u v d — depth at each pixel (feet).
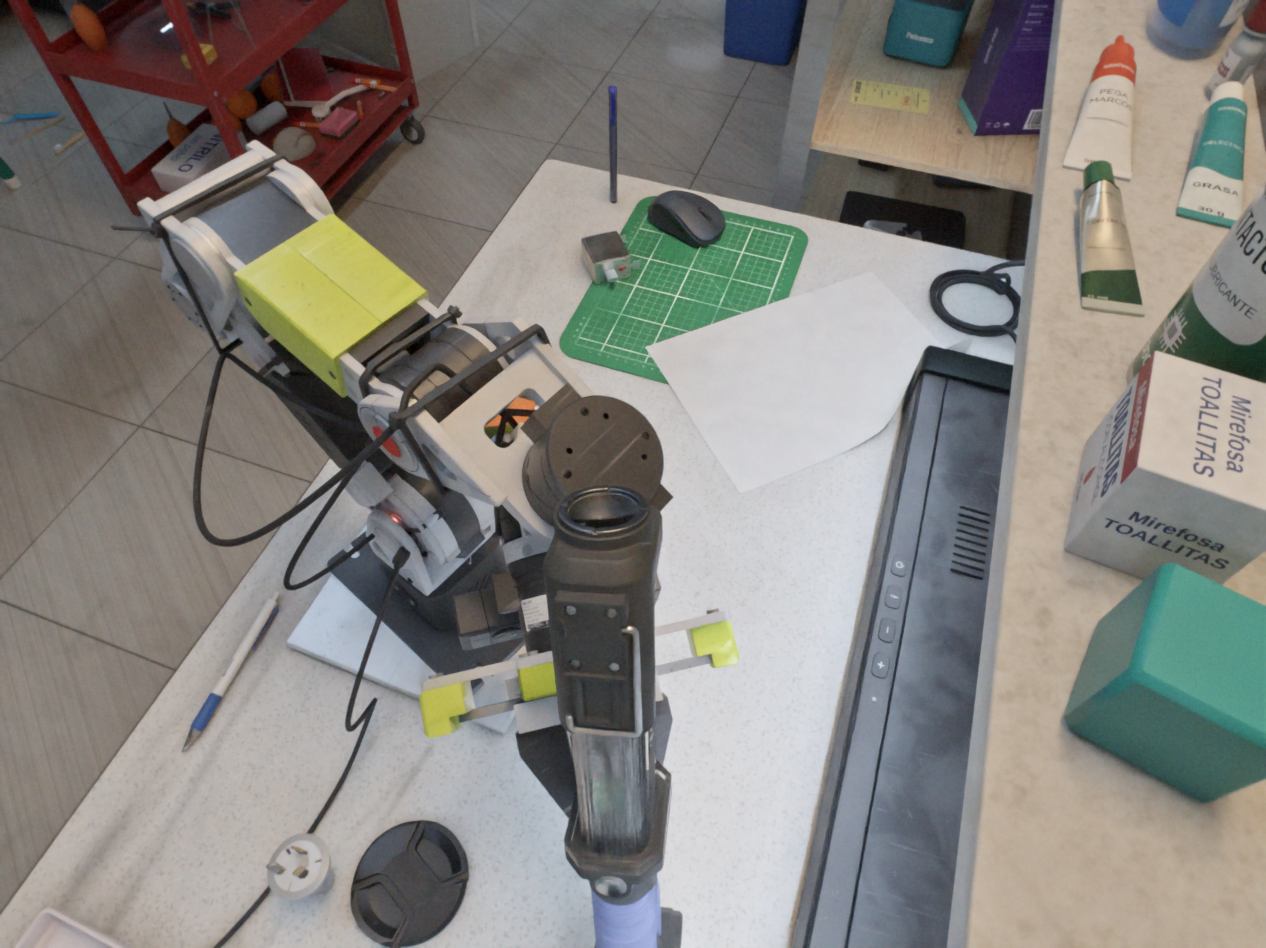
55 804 4.459
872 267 3.129
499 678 2.121
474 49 9.240
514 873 1.882
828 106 3.434
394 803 1.972
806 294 3.034
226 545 1.366
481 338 1.402
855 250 3.188
